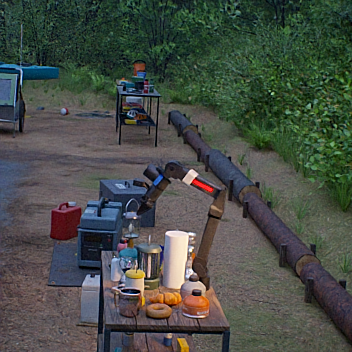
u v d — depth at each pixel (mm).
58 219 6500
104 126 13831
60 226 6501
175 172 3415
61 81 18899
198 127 13939
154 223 7123
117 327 3055
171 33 20206
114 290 3387
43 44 19434
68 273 5640
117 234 5698
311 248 6132
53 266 5780
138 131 13448
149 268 3480
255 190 8122
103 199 5850
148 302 3310
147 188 3467
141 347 3935
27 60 19757
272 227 6712
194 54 20108
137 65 14544
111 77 19835
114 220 5681
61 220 6488
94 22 21344
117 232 5693
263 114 12009
